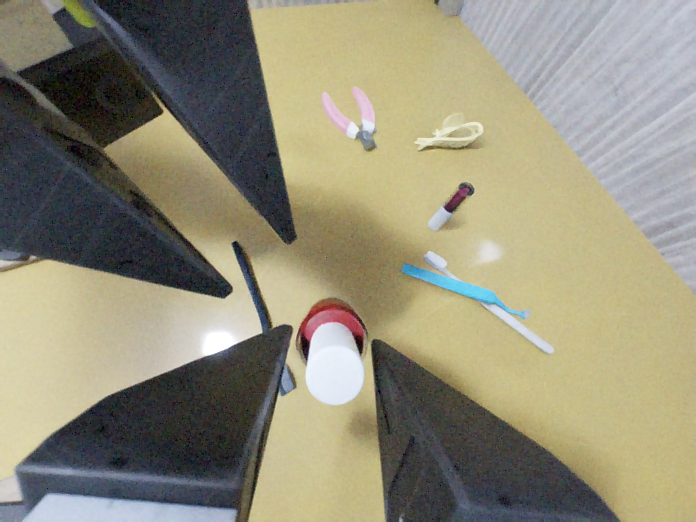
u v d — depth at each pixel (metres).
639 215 0.387
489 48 0.529
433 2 0.582
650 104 0.345
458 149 0.415
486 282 0.330
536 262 0.349
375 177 0.375
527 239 0.362
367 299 0.305
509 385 0.285
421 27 0.538
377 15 0.537
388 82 0.459
